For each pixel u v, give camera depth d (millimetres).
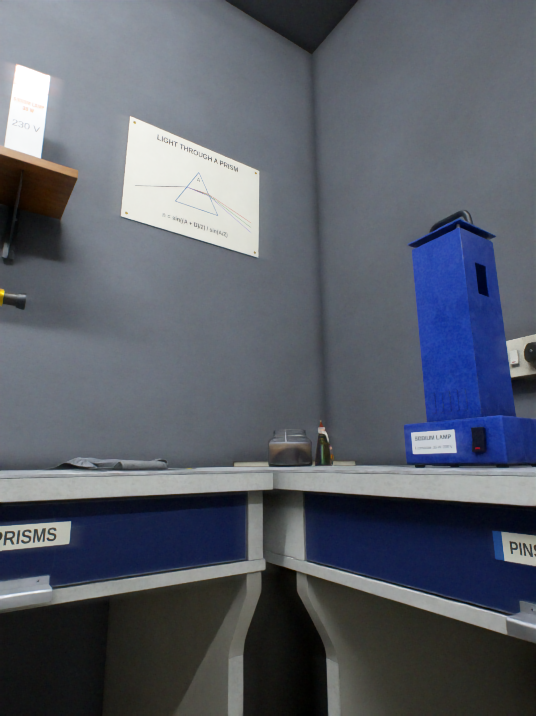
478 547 383
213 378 1290
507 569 361
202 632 646
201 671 635
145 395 1170
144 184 1285
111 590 477
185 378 1242
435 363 646
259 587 576
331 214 1599
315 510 560
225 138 1490
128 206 1244
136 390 1159
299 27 1717
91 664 986
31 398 1022
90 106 1243
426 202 1253
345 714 555
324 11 1658
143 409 1160
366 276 1415
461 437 584
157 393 1189
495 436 547
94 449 1075
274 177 1579
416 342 1224
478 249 657
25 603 415
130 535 499
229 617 592
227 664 582
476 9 1192
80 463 849
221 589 617
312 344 1526
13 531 440
